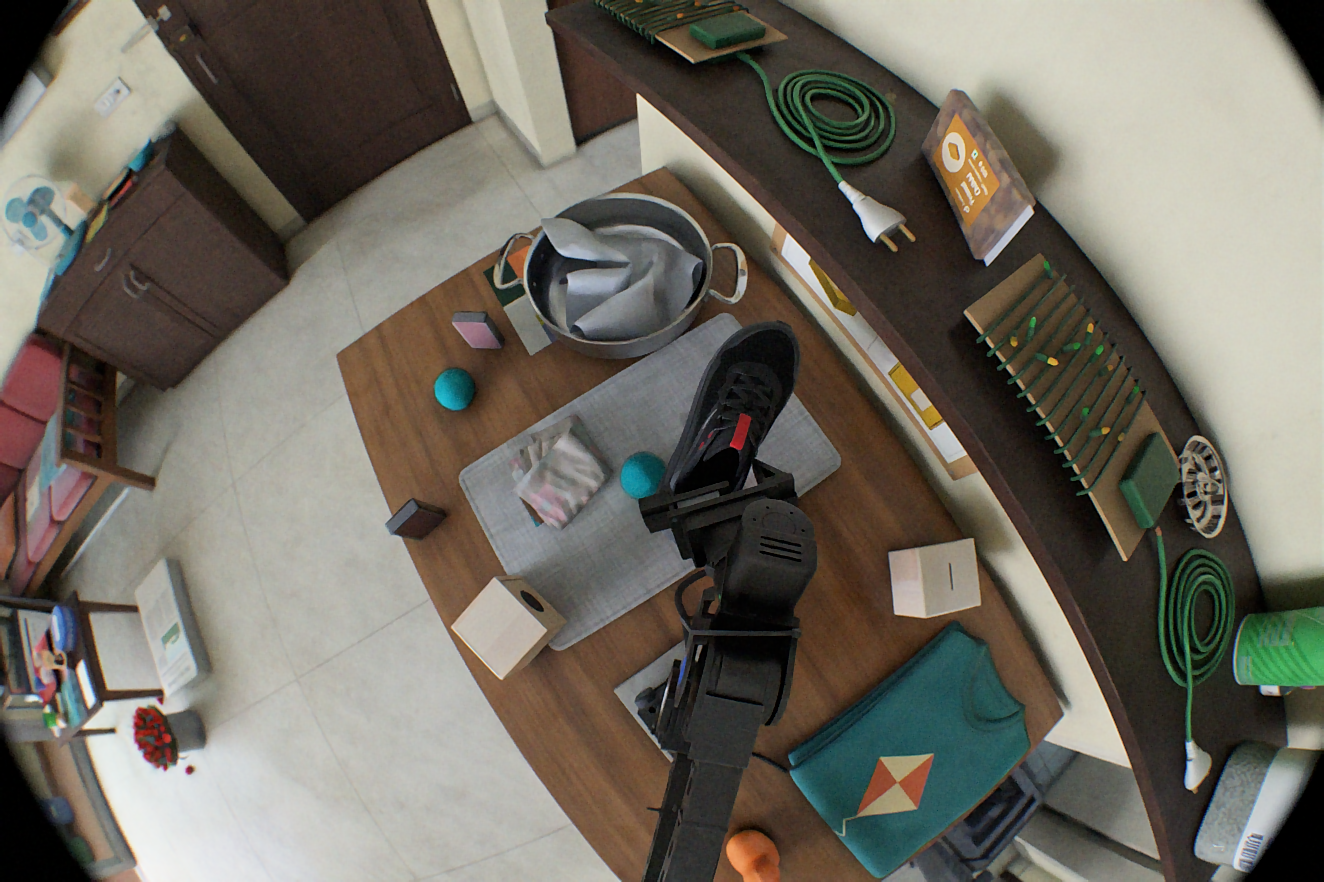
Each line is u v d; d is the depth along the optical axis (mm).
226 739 1145
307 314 1687
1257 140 107
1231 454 223
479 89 1852
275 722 1193
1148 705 192
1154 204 215
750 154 320
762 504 366
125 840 807
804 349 765
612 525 683
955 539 668
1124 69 173
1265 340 164
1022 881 879
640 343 703
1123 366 251
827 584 656
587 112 1748
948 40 289
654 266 753
